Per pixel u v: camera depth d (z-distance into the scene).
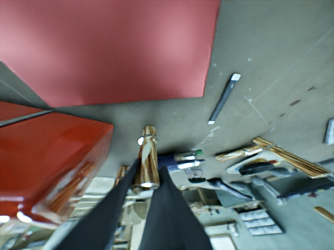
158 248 0.060
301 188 1.481
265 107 0.190
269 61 0.131
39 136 0.090
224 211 1.965
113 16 0.062
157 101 0.151
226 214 1.916
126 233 3.016
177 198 0.074
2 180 0.057
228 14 0.096
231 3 0.091
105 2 0.058
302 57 0.133
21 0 0.054
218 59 0.122
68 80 0.083
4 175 0.059
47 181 0.064
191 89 0.103
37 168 0.068
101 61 0.077
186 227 0.057
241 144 0.279
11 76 0.108
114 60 0.078
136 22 0.065
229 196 1.753
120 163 0.266
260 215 1.505
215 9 0.066
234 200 1.671
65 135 0.102
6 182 0.057
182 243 0.051
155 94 0.102
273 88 0.162
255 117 0.206
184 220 0.060
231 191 0.453
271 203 1.601
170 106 0.161
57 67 0.076
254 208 1.701
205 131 0.217
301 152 0.385
